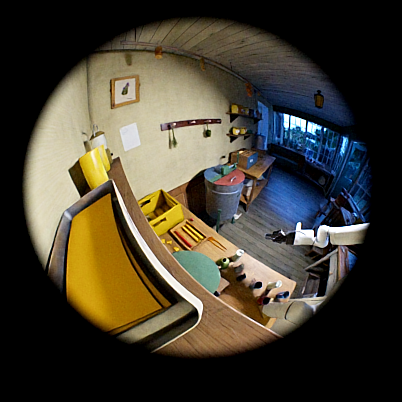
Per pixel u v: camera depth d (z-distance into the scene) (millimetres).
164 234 809
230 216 1290
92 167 171
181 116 929
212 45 306
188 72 656
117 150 685
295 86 596
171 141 997
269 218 1692
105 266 55
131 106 578
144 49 246
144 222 142
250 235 1494
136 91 513
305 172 2498
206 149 1349
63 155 115
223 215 1253
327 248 595
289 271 774
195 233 784
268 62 371
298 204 1798
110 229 95
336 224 734
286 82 624
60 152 99
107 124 519
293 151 2770
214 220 1833
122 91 437
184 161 1208
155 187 1094
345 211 459
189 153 1205
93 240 76
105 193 165
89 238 76
